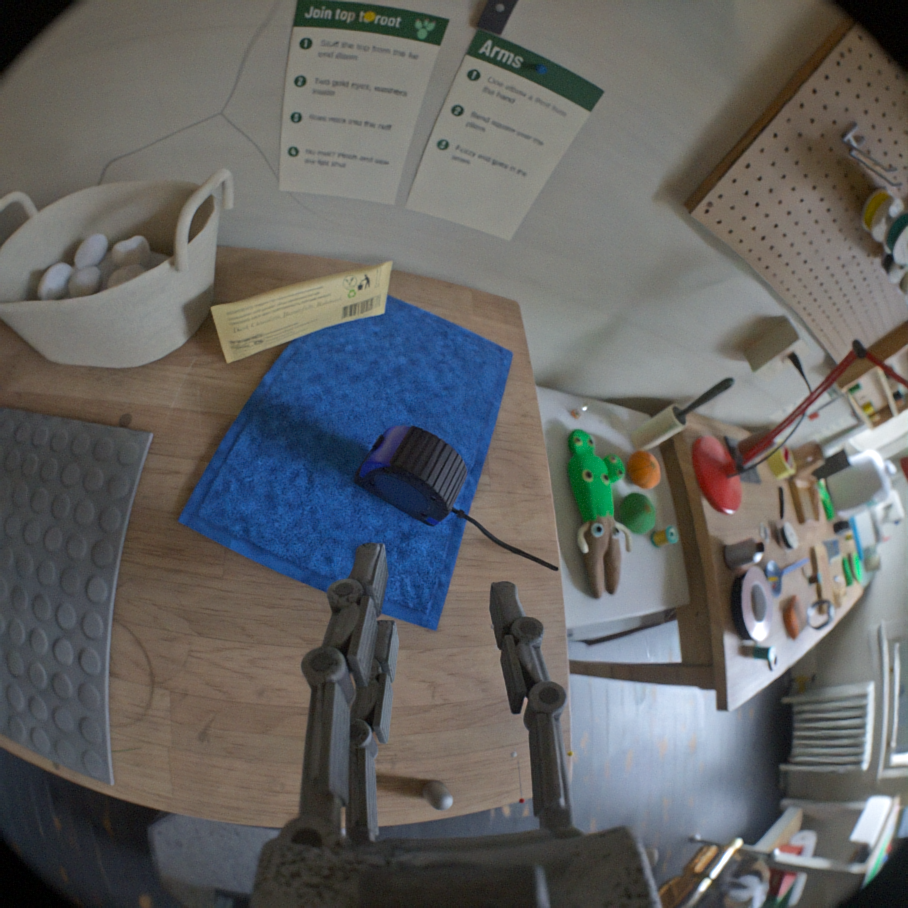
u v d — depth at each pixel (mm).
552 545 306
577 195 314
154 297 188
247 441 247
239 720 171
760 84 144
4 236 182
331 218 333
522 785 208
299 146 249
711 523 554
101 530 178
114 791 106
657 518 575
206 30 115
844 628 1276
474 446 315
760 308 428
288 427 263
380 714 132
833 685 1207
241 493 231
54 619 137
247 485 235
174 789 129
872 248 238
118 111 146
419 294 378
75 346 183
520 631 146
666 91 188
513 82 206
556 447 554
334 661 102
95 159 178
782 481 760
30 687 105
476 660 243
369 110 227
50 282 162
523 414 355
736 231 298
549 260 399
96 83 105
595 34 153
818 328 412
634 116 221
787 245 293
